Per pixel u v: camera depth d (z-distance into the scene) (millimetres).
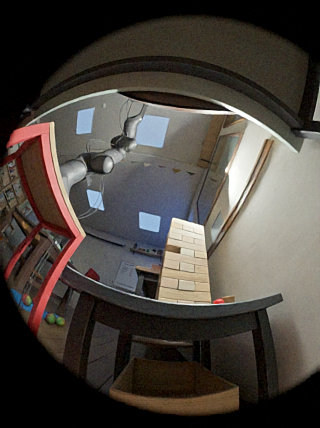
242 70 112
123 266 2524
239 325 174
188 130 1627
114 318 127
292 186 272
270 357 85
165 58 79
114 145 577
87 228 2894
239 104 177
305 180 221
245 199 545
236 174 701
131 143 620
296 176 255
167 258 393
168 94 186
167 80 141
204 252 477
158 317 163
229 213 703
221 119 1236
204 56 94
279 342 125
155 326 145
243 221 532
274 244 312
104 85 112
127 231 3060
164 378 139
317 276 135
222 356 265
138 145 1734
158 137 1668
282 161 318
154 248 3365
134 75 117
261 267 338
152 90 164
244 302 186
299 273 189
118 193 2315
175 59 83
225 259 610
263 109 174
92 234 2718
